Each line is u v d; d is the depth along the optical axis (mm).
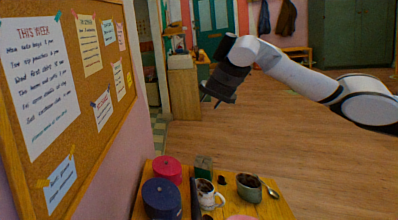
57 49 484
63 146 468
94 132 619
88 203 566
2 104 321
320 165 1664
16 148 337
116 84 842
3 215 323
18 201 334
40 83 417
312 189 1476
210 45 4796
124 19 1044
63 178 455
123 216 800
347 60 3394
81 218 527
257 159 1857
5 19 351
